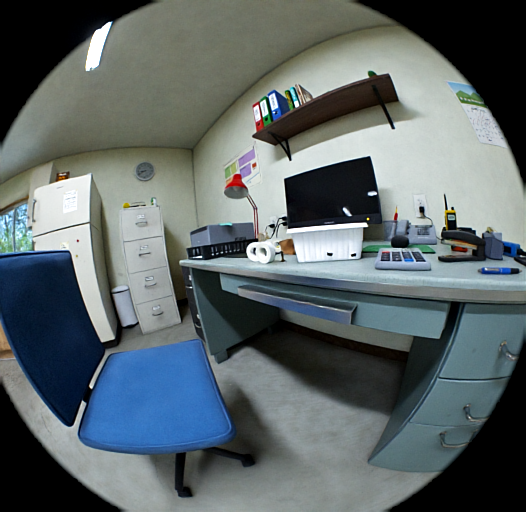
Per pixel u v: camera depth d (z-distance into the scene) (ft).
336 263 1.079
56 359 0.567
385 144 1.963
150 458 0.963
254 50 2.101
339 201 2.395
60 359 0.619
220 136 5.568
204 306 3.316
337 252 1.155
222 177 5.913
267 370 3.174
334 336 3.572
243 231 4.361
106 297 4.369
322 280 0.935
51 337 0.615
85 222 3.257
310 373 2.867
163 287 5.430
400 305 0.632
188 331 5.174
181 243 7.749
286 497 0.549
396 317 0.651
